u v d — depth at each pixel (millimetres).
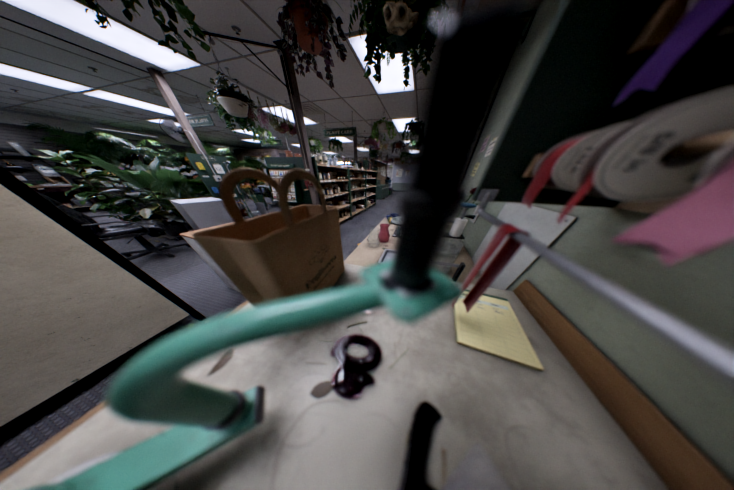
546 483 175
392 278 110
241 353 295
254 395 185
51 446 192
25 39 1516
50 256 623
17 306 587
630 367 224
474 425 215
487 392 248
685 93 190
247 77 2046
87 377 841
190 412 115
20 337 604
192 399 115
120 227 1859
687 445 168
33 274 601
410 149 7242
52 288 640
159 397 91
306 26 946
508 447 198
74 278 679
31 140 3550
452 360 291
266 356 291
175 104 2108
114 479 133
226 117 2658
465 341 315
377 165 7444
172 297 990
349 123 3781
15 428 671
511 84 832
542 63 204
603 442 203
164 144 5045
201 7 1189
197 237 201
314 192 2392
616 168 141
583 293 300
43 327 640
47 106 3124
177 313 1031
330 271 436
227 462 184
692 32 130
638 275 236
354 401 235
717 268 178
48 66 1907
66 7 1201
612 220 282
